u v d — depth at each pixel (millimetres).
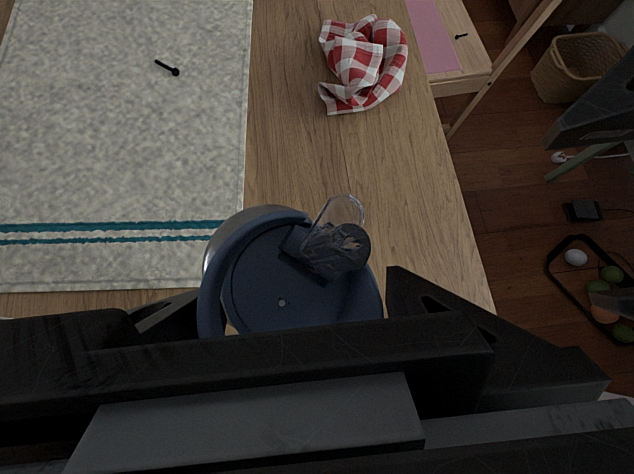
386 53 463
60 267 365
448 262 393
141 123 429
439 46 897
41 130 419
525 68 1485
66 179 399
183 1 501
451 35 913
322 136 441
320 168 425
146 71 456
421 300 81
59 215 384
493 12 1591
